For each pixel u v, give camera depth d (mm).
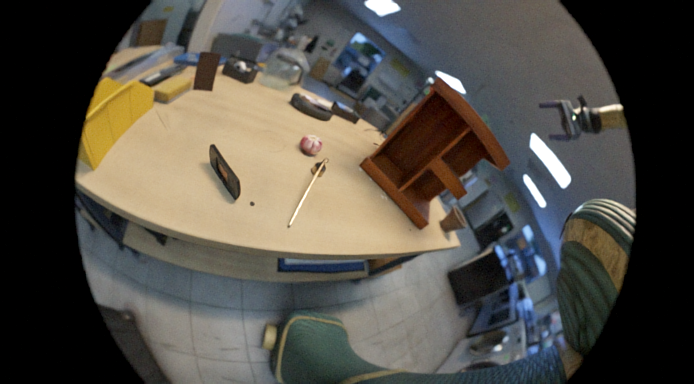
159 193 104
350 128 664
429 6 1021
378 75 5162
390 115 2768
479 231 5199
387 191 484
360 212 360
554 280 2051
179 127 162
